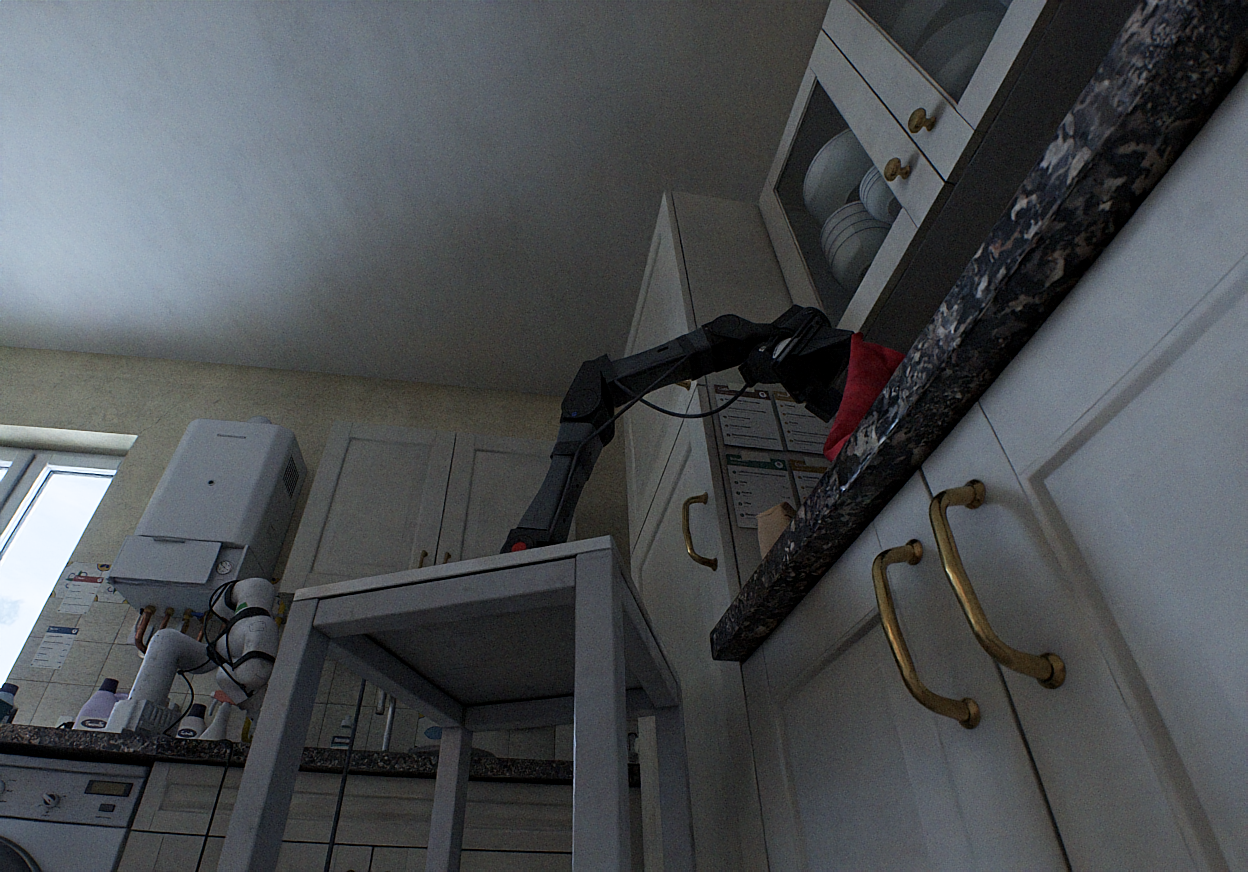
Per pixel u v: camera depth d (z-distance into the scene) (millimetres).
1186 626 259
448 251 2300
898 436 442
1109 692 293
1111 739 289
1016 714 354
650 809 1174
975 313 358
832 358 768
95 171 2017
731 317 922
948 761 404
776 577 616
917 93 877
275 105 1868
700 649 963
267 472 2132
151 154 1979
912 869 428
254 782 546
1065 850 307
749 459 1003
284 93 1840
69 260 2297
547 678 836
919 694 389
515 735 1981
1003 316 354
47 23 1643
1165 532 272
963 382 398
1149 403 289
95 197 2094
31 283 2375
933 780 424
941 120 819
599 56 1765
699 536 1030
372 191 2107
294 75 1799
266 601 1437
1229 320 251
